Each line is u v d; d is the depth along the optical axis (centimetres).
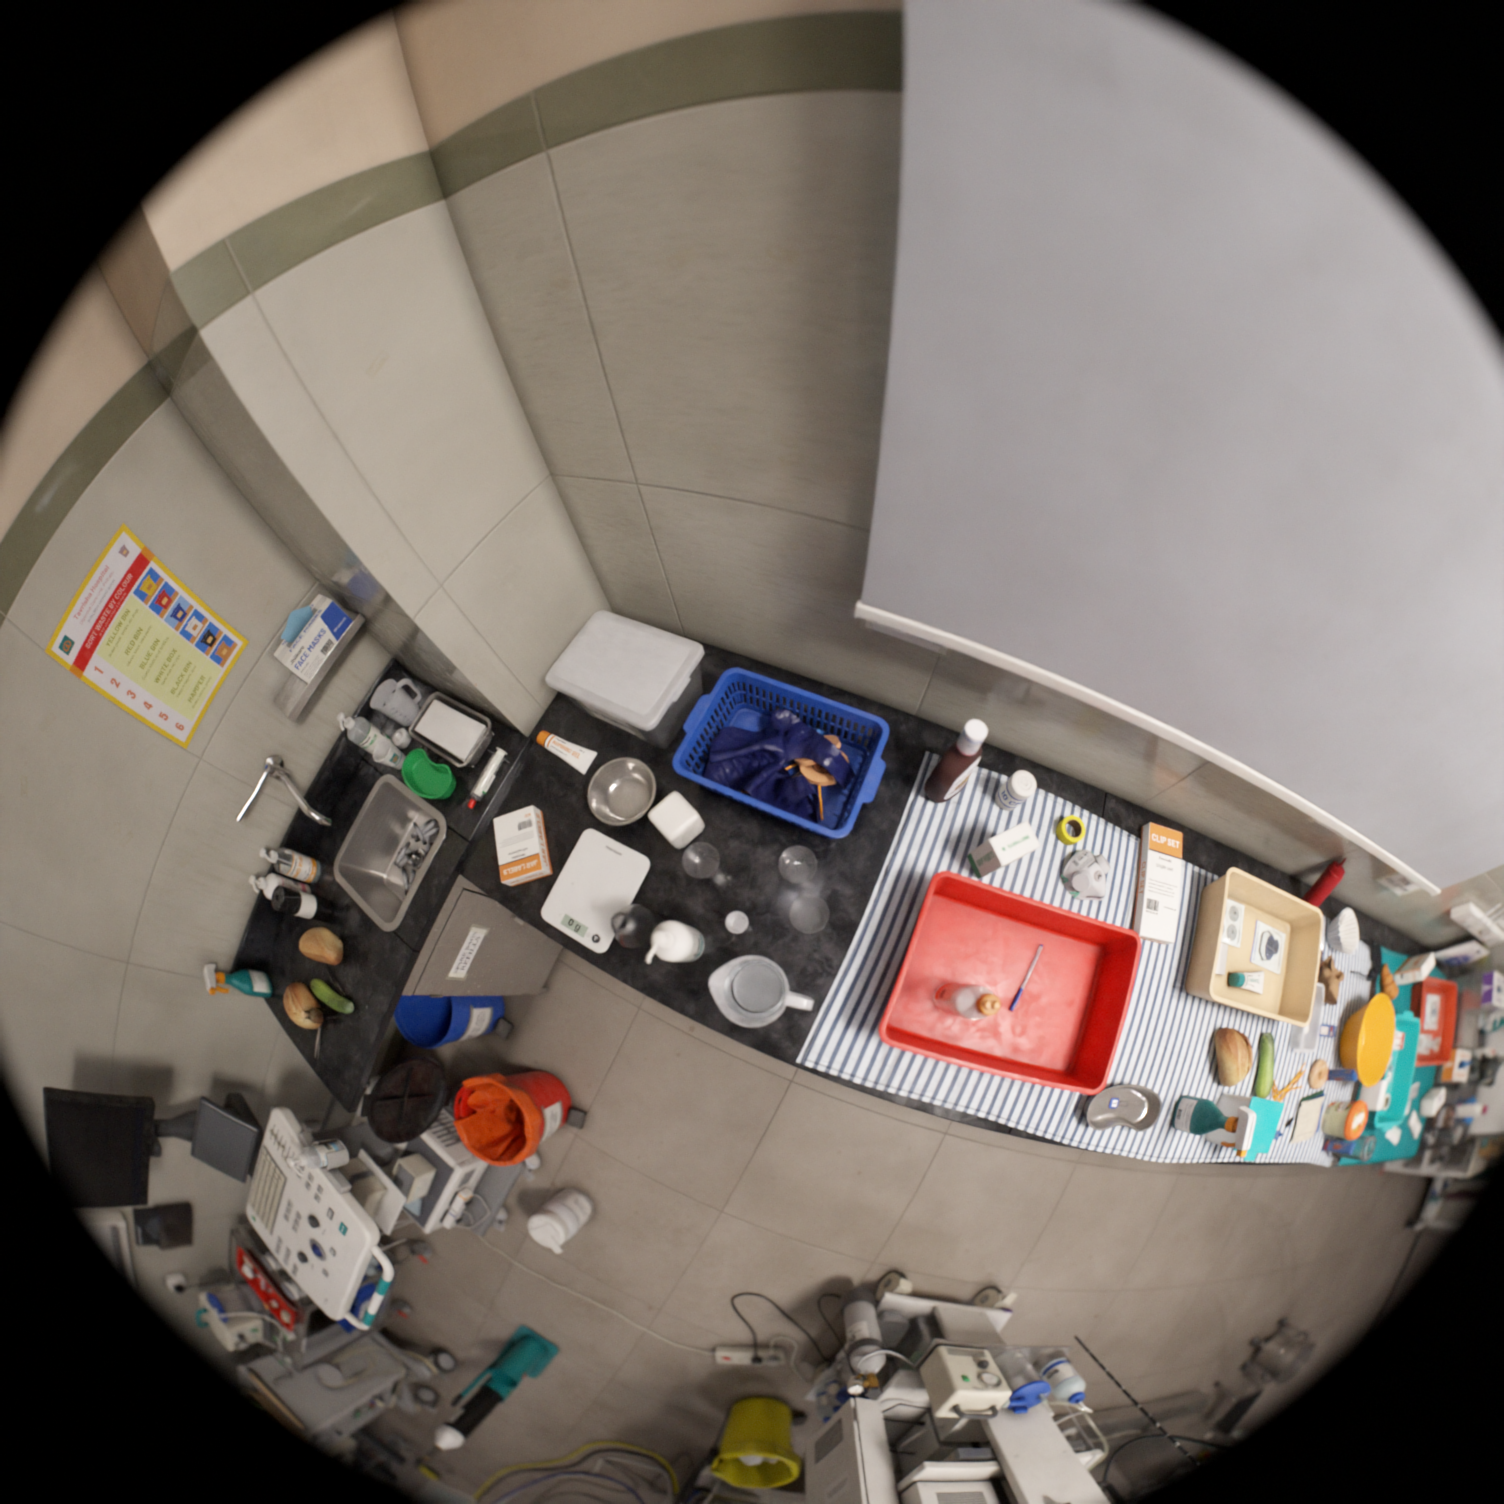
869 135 19.9
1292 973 66.9
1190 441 29.8
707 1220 119.1
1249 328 17.2
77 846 27.9
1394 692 29.9
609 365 55.9
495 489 72.6
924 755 102.2
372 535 54.0
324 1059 71.8
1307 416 19.2
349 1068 71.7
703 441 64.7
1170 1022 71.5
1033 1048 73.8
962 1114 70.1
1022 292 26.8
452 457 60.9
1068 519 45.6
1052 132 11.9
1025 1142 124.2
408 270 33.7
